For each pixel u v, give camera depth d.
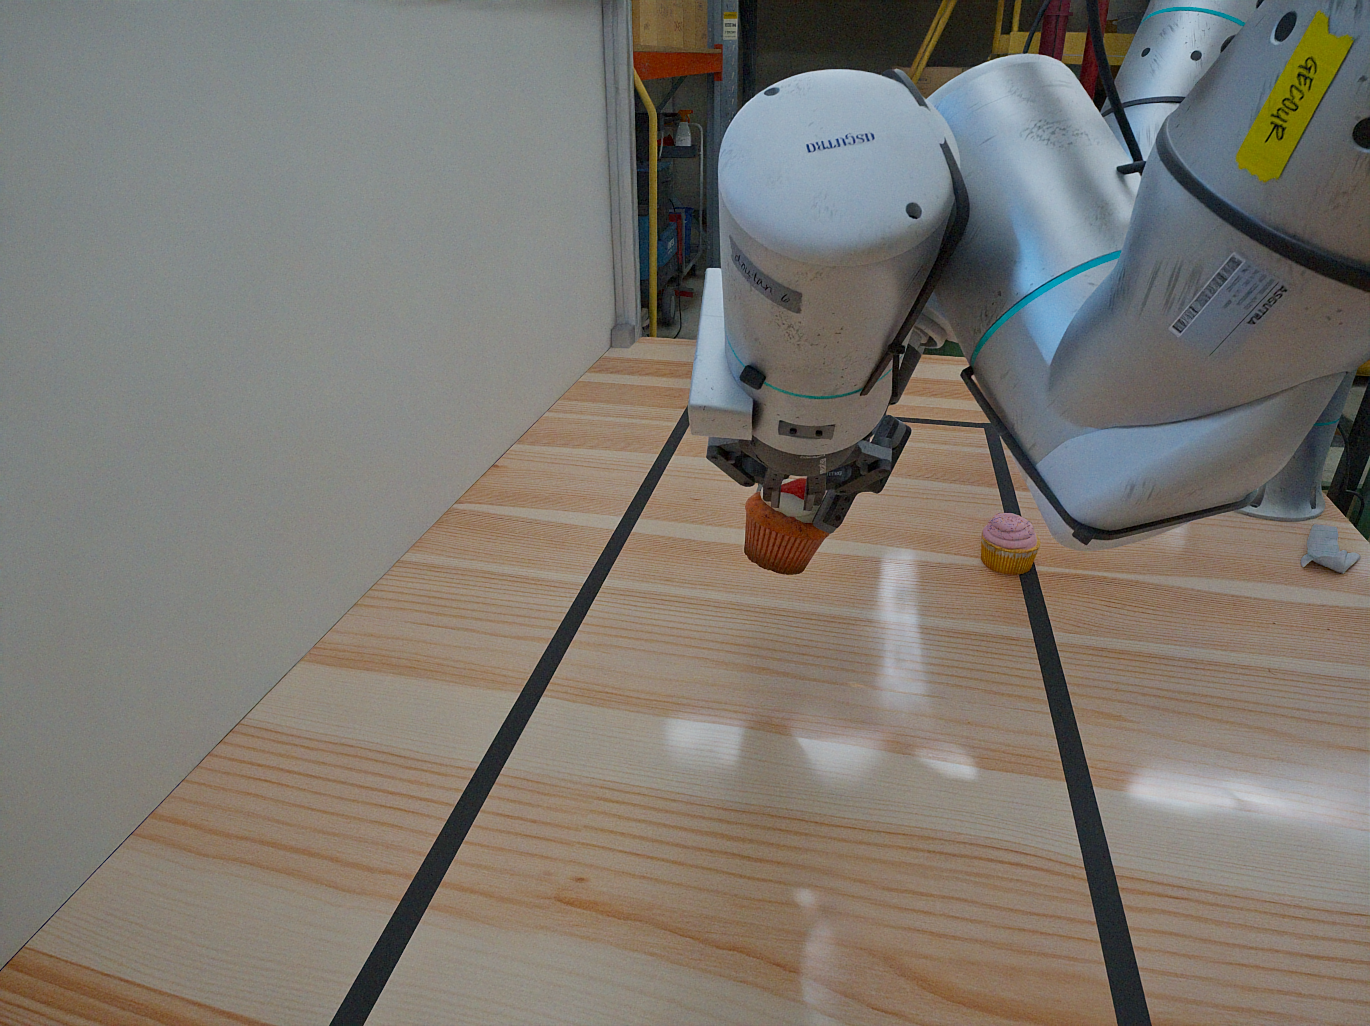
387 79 0.828
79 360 0.533
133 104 0.549
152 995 0.501
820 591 0.887
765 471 0.638
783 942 0.535
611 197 1.531
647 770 0.668
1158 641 0.802
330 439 0.806
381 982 0.511
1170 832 0.603
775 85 0.351
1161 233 0.263
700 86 6.688
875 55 6.356
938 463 1.157
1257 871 0.570
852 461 0.581
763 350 0.404
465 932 0.543
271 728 0.711
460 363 1.045
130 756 0.605
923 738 0.695
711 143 5.205
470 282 1.048
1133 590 0.880
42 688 0.529
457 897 0.566
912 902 0.559
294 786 0.654
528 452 1.203
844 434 0.472
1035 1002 0.495
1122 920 0.541
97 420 0.552
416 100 0.884
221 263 0.645
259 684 0.739
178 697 0.646
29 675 0.519
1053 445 0.331
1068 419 0.324
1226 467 0.294
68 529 0.538
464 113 0.985
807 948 0.531
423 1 0.873
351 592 0.866
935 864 0.585
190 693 0.659
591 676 0.770
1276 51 0.218
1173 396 0.286
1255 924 0.534
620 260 1.583
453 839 0.609
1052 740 0.689
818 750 0.685
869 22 6.258
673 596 0.882
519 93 1.122
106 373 0.555
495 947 0.533
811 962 0.522
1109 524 0.324
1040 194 0.340
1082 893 0.561
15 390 0.492
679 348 1.616
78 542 0.547
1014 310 0.342
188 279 0.615
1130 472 0.306
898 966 0.518
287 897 0.565
